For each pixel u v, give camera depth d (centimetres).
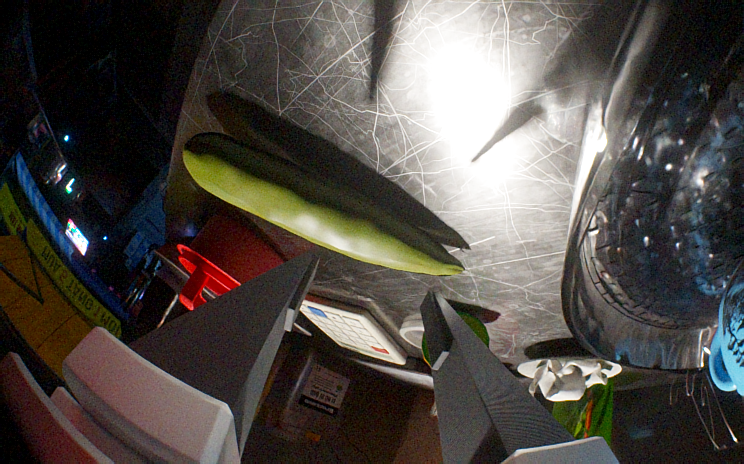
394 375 49.9
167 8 76.3
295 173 12.5
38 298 77.0
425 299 10.1
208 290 30.6
